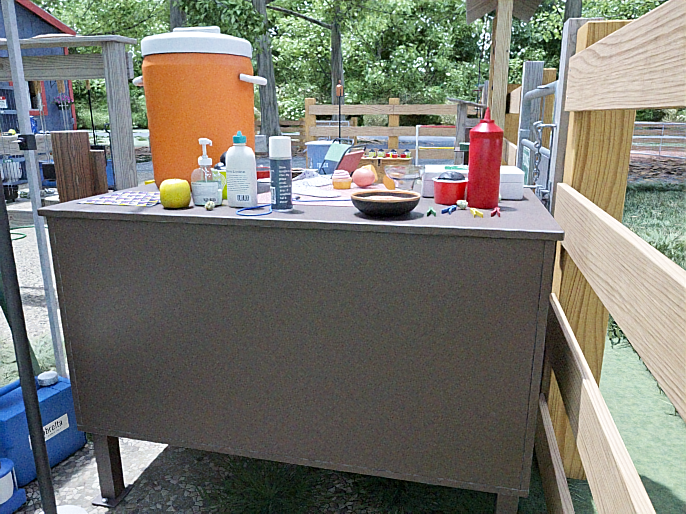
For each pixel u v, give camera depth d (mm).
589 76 1162
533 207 1318
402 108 7994
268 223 1184
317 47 41871
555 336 1395
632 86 843
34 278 3730
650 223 5226
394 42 42206
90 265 1332
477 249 1104
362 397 1251
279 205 1257
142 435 1433
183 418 1386
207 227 1232
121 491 1591
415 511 1508
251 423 1341
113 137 3069
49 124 9930
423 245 1127
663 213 5868
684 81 635
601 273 970
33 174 2063
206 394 1350
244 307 1262
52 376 1753
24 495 1545
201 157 1468
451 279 1132
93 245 1315
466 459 1231
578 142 1406
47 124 9883
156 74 1503
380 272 1164
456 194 1342
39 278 3735
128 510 1534
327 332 1229
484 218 1178
